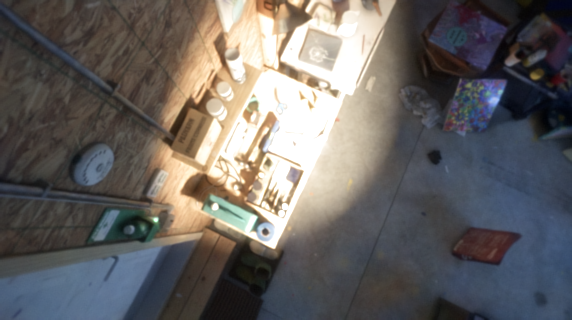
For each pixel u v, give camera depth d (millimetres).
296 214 2788
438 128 2959
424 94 3004
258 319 2614
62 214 884
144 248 1520
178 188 1644
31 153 698
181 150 1237
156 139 1197
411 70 3075
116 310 1893
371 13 2316
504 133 2956
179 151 1236
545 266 2719
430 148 2920
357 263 2710
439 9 3213
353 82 2205
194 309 2458
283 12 1415
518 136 2951
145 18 849
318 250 2729
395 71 3071
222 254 2542
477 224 2785
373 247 2738
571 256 2738
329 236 2753
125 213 1208
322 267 2701
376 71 3070
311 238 2748
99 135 883
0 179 655
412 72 3071
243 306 2627
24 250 808
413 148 2918
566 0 2956
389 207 2808
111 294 1712
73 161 825
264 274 2531
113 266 1453
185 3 988
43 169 750
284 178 1937
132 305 2122
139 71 924
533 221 2795
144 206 1357
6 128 618
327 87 2818
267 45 1866
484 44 2475
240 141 1937
